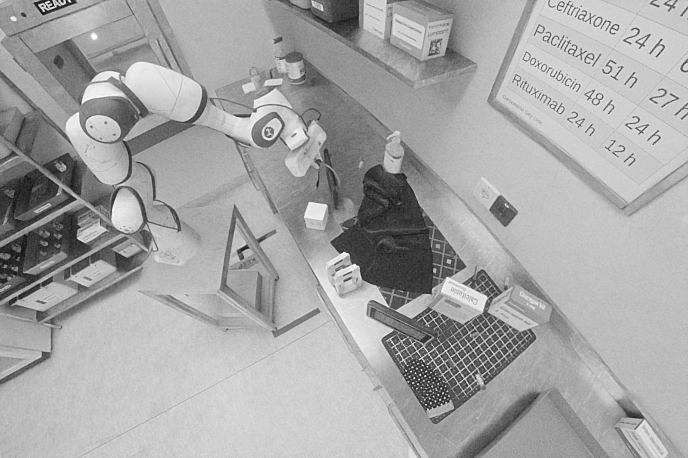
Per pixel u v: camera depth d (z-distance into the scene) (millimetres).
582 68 426
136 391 1471
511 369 724
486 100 672
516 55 527
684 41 287
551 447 605
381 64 643
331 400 1465
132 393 1464
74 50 1188
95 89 449
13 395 1419
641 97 365
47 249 1394
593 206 536
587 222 566
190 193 2054
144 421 1384
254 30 1399
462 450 626
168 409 1425
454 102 778
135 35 2265
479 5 540
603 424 621
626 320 559
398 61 632
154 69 486
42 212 1096
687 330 436
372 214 970
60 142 1229
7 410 1369
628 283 524
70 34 818
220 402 1456
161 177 1791
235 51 1438
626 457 572
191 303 1776
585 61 415
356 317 831
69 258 1359
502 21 516
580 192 552
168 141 1628
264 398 1472
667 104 338
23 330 1426
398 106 1042
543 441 615
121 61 2359
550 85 497
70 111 1002
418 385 711
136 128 1243
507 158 706
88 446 1295
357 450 1322
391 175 1078
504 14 504
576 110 474
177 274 974
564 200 600
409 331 736
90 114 431
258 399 1469
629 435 570
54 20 763
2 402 1393
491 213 871
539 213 689
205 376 1532
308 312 1739
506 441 625
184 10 1137
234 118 756
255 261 1931
